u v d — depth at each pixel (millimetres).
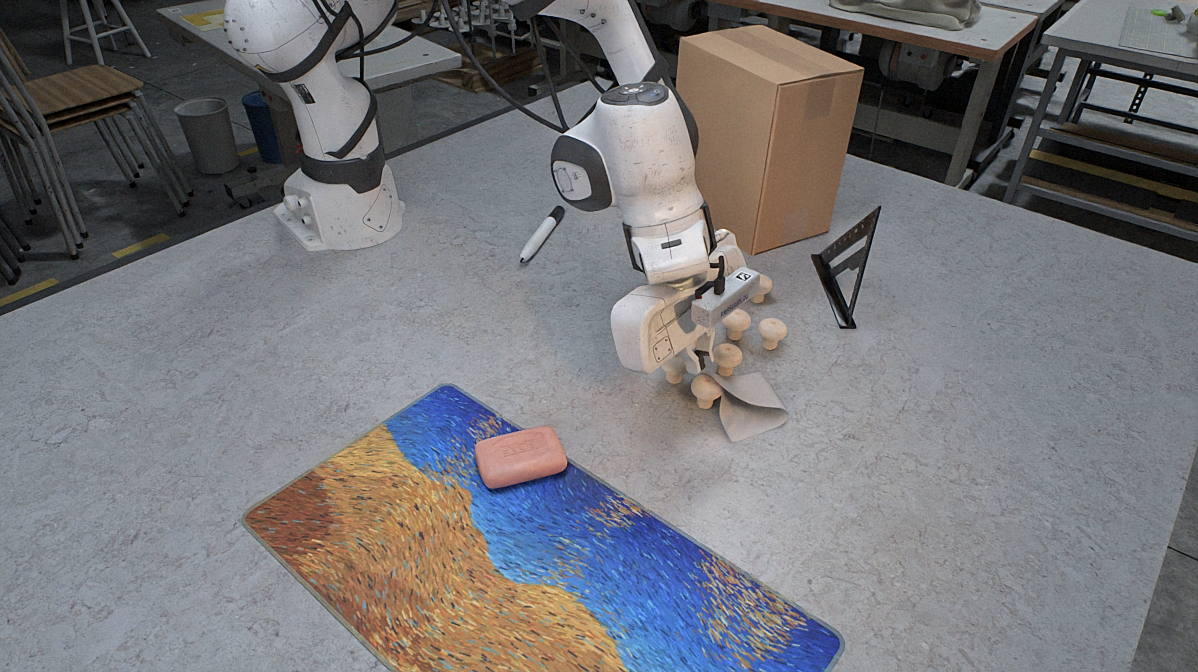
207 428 885
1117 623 704
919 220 1300
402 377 961
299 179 1188
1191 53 2508
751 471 847
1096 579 742
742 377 963
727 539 774
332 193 1151
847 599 722
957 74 4631
